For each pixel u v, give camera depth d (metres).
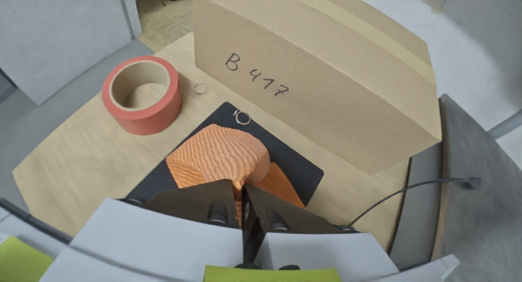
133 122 0.203
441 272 0.052
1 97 0.777
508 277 0.107
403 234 0.203
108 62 1.263
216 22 0.228
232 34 0.229
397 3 0.385
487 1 0.255
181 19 1.715
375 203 0.254
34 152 0.169
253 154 0.145
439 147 0.245
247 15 0.206
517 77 0.281
